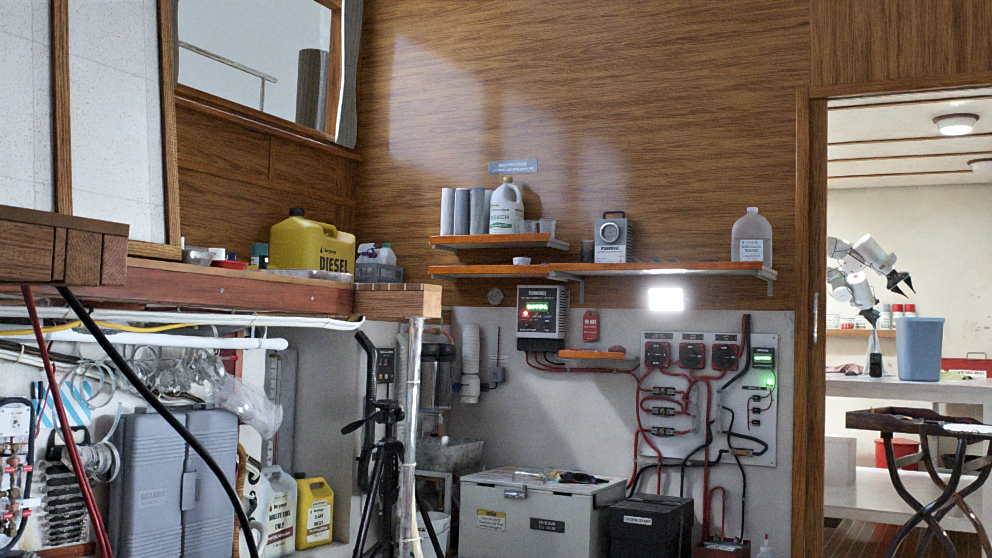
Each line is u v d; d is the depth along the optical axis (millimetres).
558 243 4027
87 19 2037
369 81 4731
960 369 5325
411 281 4519
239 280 2274
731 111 3843
